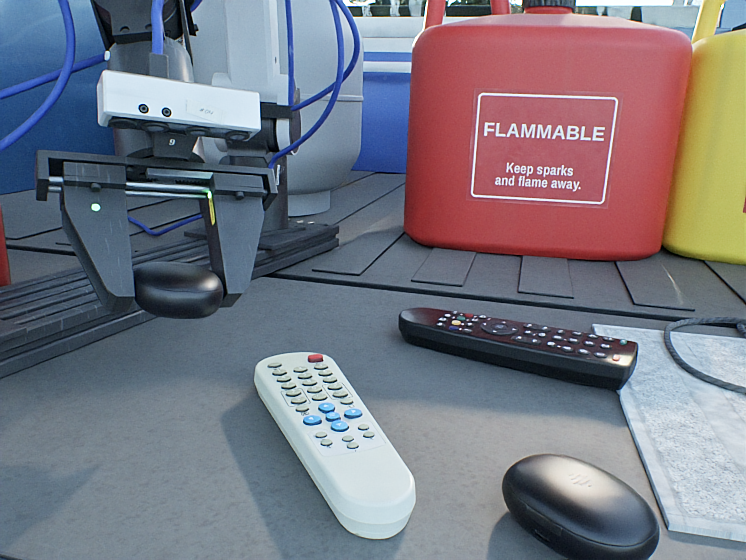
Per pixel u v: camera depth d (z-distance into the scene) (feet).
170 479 1.076
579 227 2.646
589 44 2.451
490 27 2.521
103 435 1.205
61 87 1.419
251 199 1.397
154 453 1.152
